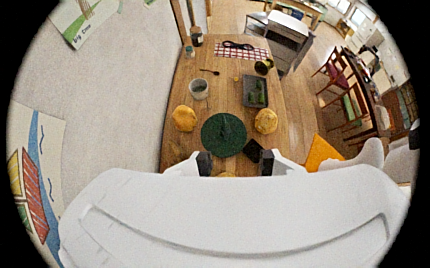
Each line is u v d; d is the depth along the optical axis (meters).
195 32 0.620
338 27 2.098
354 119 0.864
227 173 0.516
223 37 0.766
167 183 0.060
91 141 0.209
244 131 0.489
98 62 0.185
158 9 0.342
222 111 0.631
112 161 0.285
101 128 0.242
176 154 0.547
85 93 0.174
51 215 0.063
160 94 0.569
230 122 0.499
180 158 0.550
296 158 1.360
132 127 0.380
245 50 0.721
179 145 0.605
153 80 0.483
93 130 0.215
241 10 2.168
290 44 1.034
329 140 1.374
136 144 0.408
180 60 0.726
